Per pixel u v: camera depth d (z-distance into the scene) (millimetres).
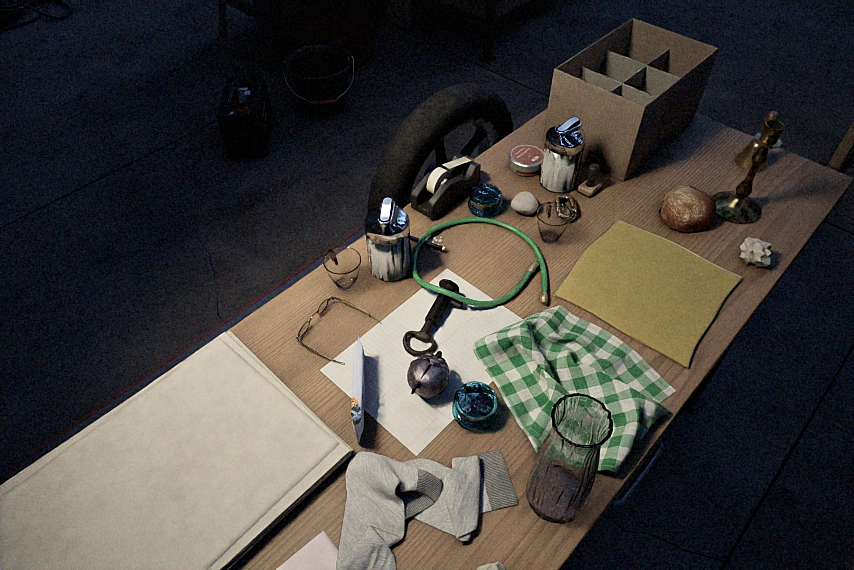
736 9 3702
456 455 865
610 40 1338
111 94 3130
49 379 1993
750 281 1077
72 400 1941
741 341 2070
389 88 3145
